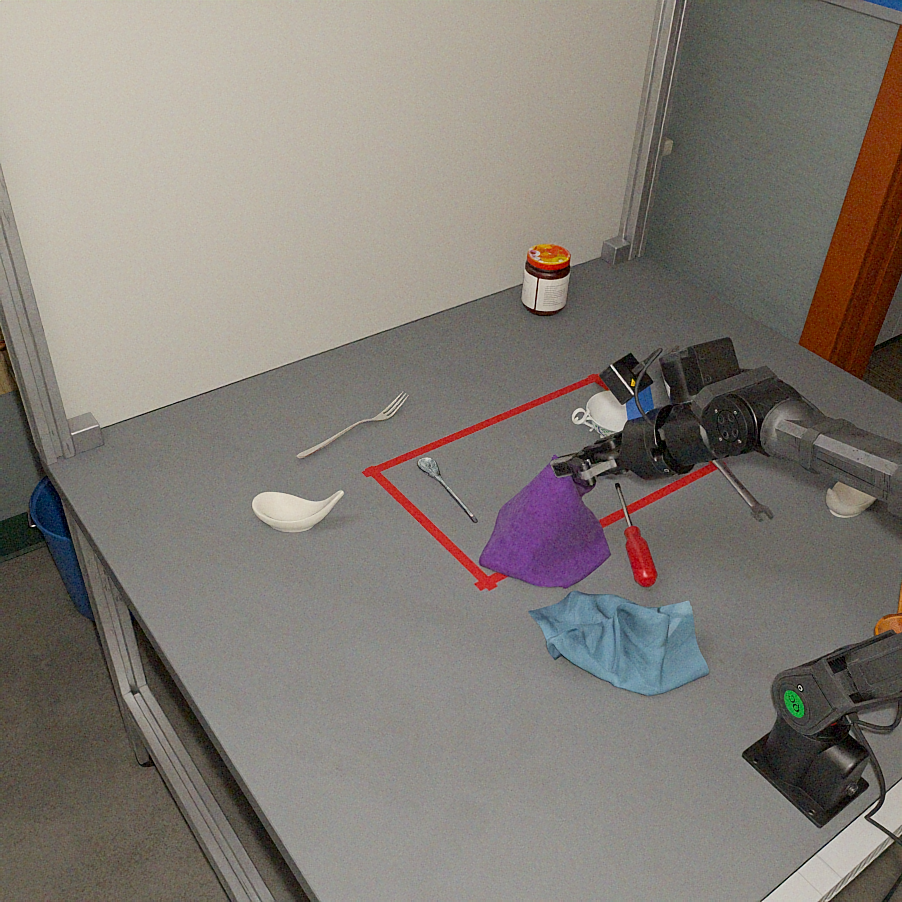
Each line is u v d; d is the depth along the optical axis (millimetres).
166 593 1143
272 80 1249
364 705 1033
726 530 1268
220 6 1158
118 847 1645
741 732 1027
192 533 1222
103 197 1198
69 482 1286
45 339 1210
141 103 1164
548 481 1156
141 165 1205
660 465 1008
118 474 1302
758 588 1190
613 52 1579
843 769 918
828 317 1778
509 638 1112
